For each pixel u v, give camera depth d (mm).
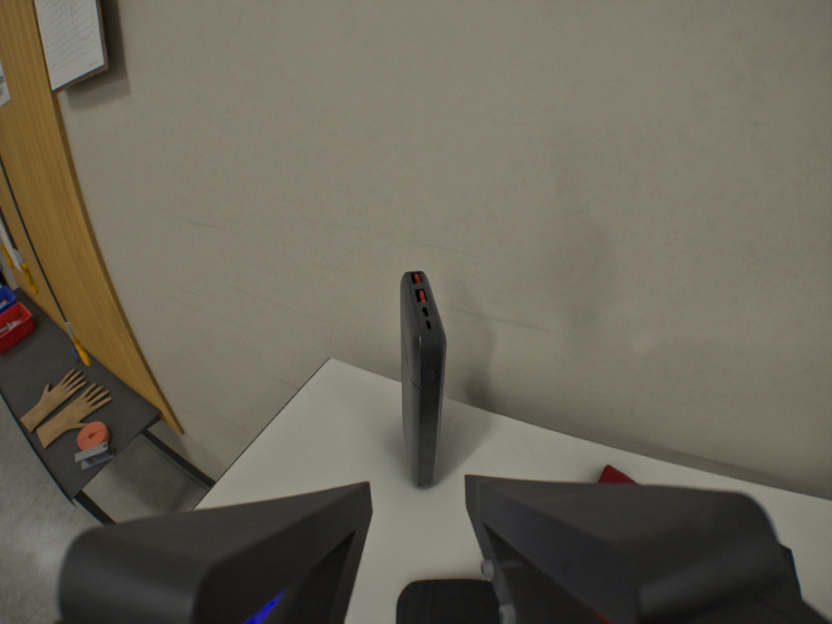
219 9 253
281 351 475
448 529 232
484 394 367
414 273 225
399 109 253
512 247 276
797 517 199
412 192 286
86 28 289
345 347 415
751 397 243
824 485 239
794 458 245
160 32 288
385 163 282
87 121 419
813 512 199
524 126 226
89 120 416
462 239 290
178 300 537
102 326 797
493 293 304
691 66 160
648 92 181
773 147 158
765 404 239
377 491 255
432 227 295
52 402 847
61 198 566
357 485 93
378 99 255
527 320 304
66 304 920
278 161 321
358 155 287
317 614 60
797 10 112
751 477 277
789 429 236
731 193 186
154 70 318
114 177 455
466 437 294
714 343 240
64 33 308
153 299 581
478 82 222
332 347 425
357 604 190
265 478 258
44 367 974
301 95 276
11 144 596
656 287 242
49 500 977
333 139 288
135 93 348
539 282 282
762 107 150
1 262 1541
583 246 252
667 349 261
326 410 313
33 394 873
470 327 331
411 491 256
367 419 307
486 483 82
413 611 181
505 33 197
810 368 206
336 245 345
